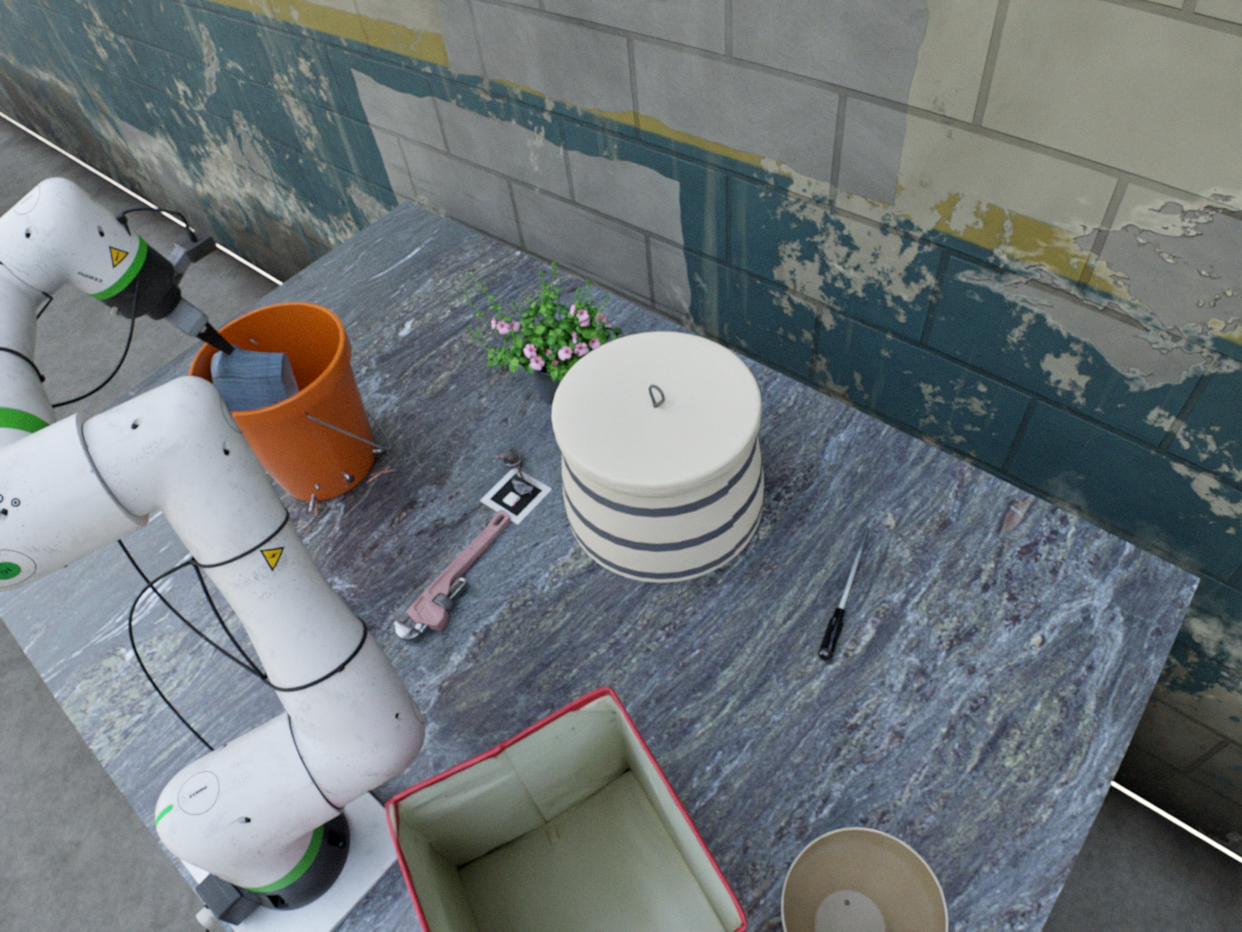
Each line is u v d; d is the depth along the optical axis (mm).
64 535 694
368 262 1874
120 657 1266
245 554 776
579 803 1054
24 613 1337
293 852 928
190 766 884
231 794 847
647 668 1179
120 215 991
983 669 1127
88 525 701
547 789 970
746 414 1150
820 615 1206
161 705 1207
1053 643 1140
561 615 1247
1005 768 1038
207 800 843
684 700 1143
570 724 882
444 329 1695
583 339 1458
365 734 879
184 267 1098
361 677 869
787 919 891
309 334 1393
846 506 1324
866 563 1254
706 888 858
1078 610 1168
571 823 1037
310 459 1326
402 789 1097
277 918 991
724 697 1140
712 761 1085
